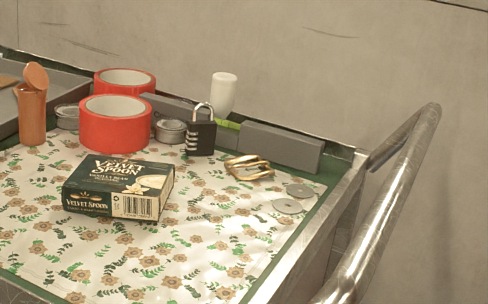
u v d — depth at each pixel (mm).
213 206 670
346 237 871
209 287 530
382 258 950
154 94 877
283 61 911
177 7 962
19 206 613
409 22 805
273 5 886
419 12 794
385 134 877
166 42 995
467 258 884
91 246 564
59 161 724
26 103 725
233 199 692
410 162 536
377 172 903
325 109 907
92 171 633
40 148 751
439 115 701
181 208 656
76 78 960
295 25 882
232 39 937
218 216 651
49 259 536
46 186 661
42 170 696
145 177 632
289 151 794
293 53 899
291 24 884
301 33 882
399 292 958
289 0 872
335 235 878
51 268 524
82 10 1052
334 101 895
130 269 539
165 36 992
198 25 956
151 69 1028
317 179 777
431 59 809
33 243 556
